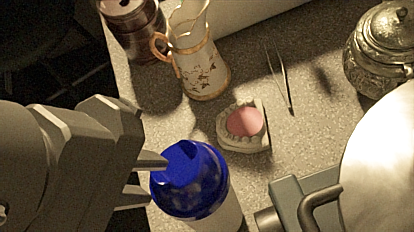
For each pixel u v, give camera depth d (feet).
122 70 2.252
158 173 1.366
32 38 3.723
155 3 2.047
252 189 1.800
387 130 1.139
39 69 6.517
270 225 1.434
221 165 1.371
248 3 1.995
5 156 0.765
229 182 1.385
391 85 1.660
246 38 2.157
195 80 1.937
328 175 1.685
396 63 1.582
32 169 0.802
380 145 1.124
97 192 1.006
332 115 1.865
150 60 2.186
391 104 1.179
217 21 2.032
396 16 1.576
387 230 1.029
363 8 2.072
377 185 1.079
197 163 1.285
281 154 1.839
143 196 1.233
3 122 0.793
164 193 1.289
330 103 1.892
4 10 3.931
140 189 1.273
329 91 1.919
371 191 1.079
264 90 1.999
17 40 3.735
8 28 3.818
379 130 1.148
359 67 1.702
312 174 1.702
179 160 1.385
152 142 2.015
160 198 1.320
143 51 2.122
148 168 1.177
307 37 2.074
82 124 0.959
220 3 1.946
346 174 1.126
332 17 2.091
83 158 0.938
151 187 1.358
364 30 1.652
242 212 1.766
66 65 6.431
